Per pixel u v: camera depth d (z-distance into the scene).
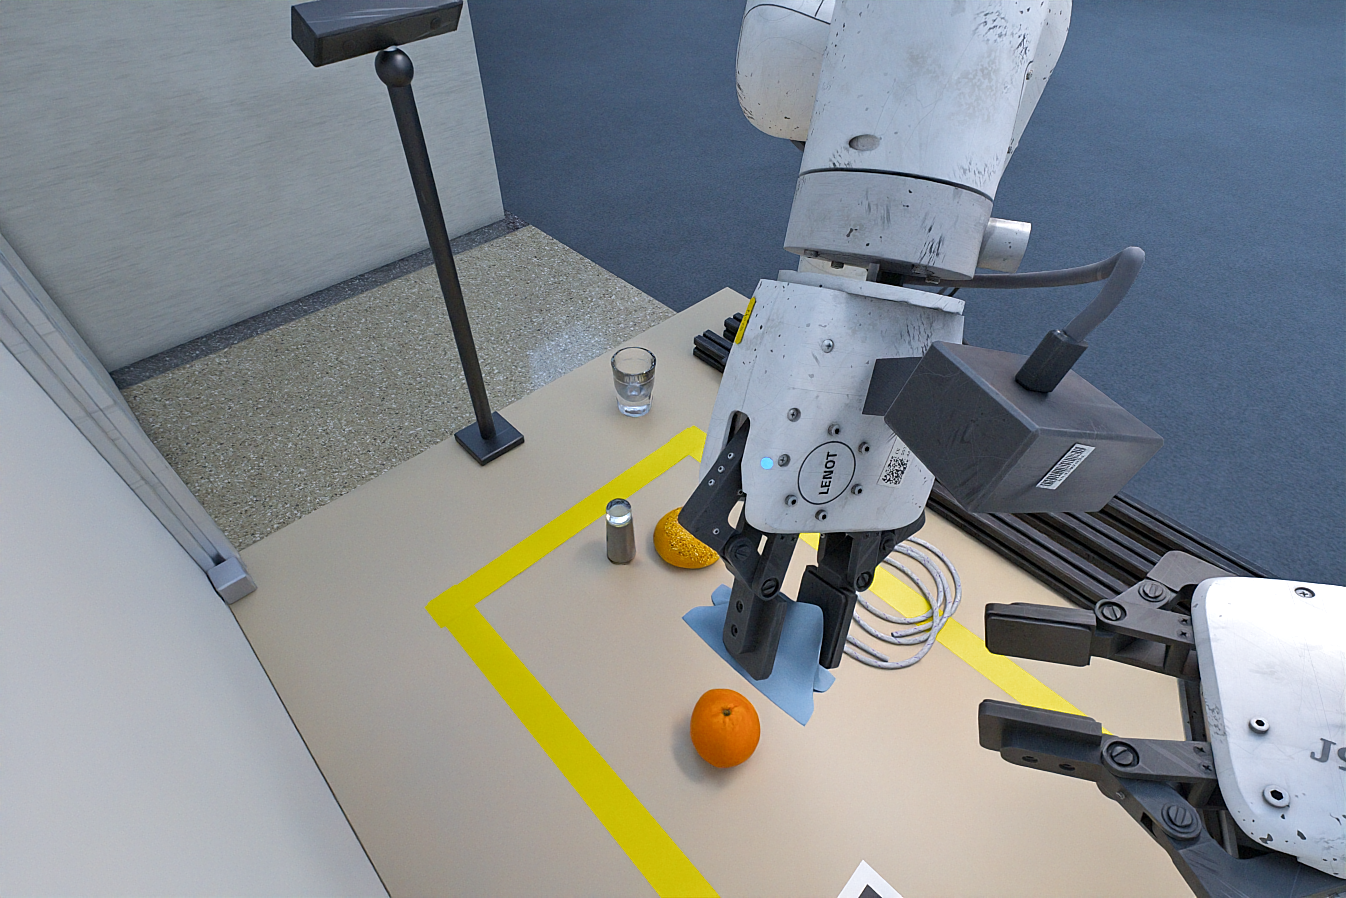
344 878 0.388
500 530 0.704
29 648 0.202
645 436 0.805
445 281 0.626
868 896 0.482
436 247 0.601
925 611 0.644
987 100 0.224
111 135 1.921
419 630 0.623
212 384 2.199
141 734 0.241
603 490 0.744
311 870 0.335
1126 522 0.705
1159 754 0.227
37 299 0.453
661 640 0.619
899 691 0.589
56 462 0.374
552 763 0.542
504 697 0.579
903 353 0.258
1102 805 0.526
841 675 0.598
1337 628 0.228
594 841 0.504
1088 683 0.596
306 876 0.320
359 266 2.653
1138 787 0.227
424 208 0.574
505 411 0.831
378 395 2.173
